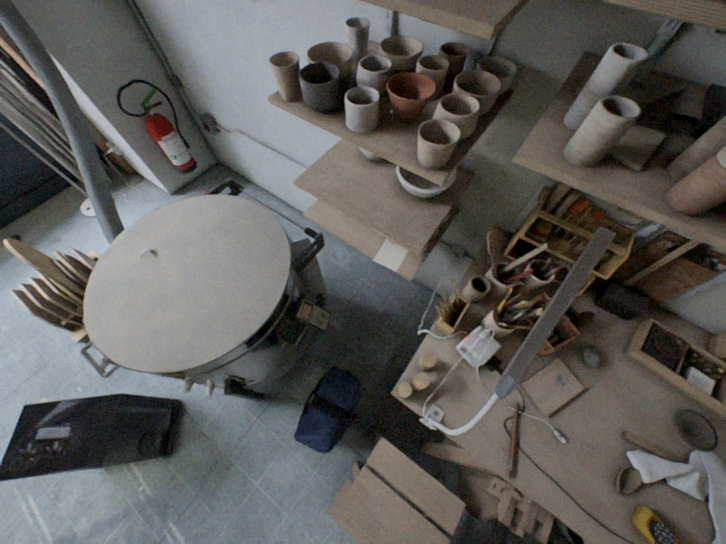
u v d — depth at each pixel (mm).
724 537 743
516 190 1057
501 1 429
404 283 2038
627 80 451
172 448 1569
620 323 1026
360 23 847
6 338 1860
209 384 1237
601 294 1042
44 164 2296
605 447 848
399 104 682
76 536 1397
